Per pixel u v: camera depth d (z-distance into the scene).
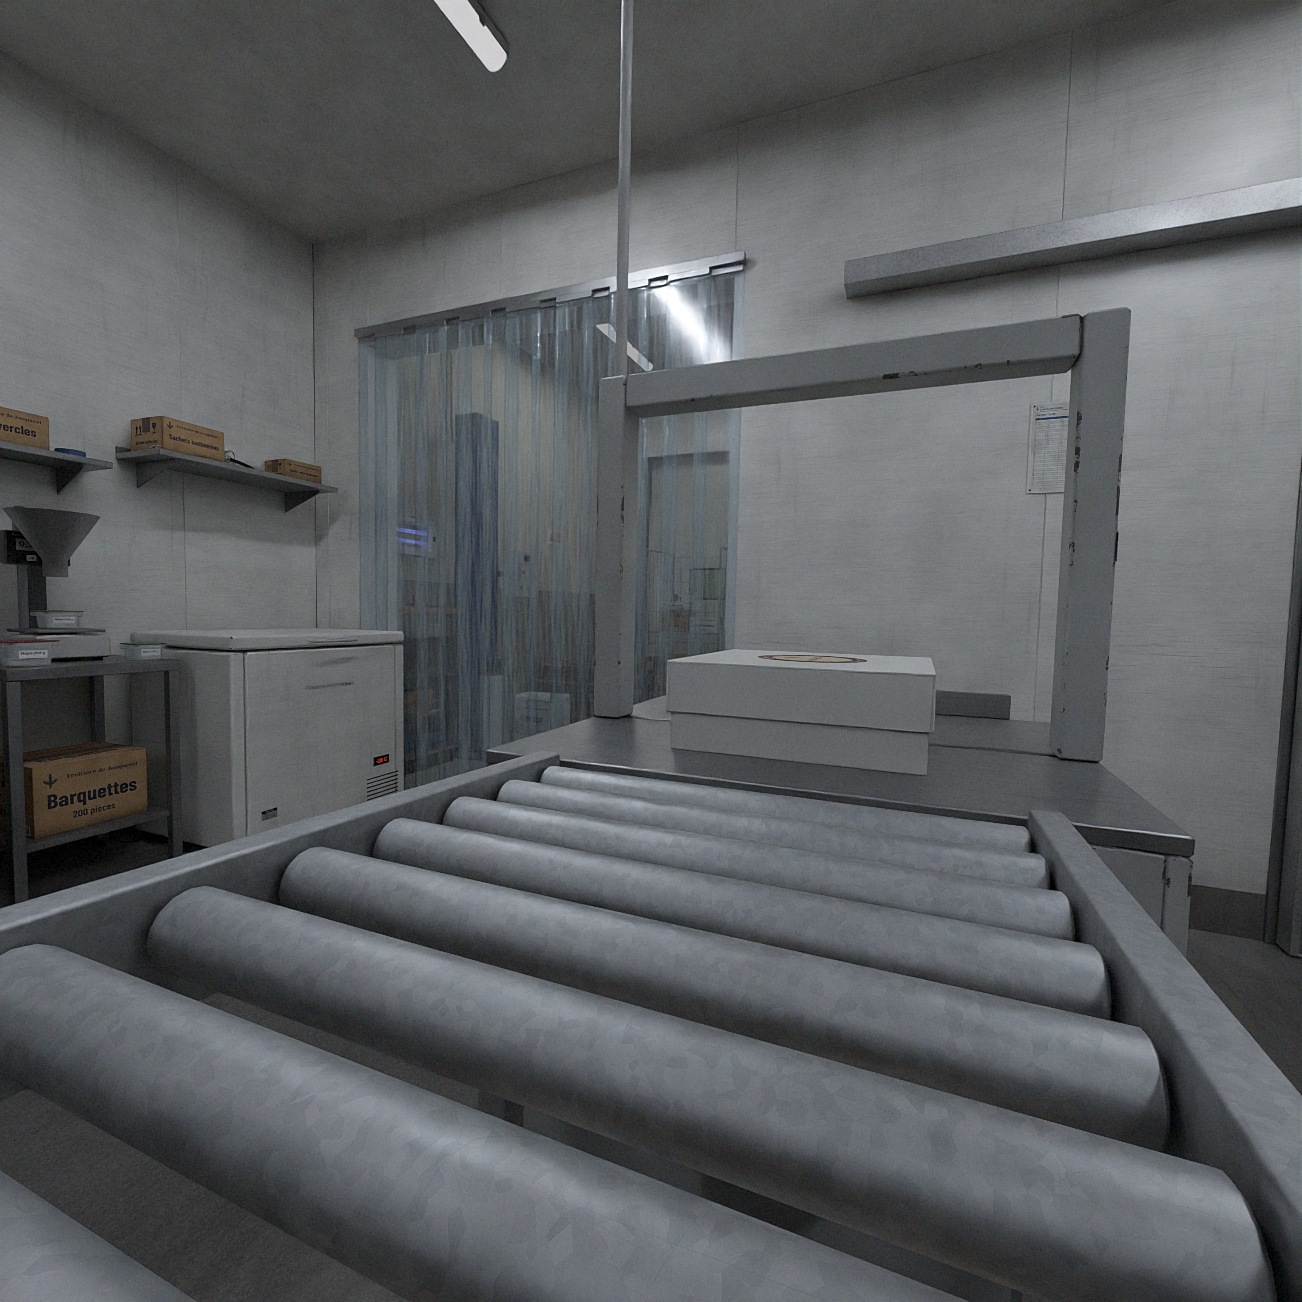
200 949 0.354
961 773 0.815
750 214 2.579
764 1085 0.243
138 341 2.749
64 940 0.341
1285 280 1.963
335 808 2.911
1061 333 0.879
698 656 1.013
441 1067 0.291
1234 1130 0.216
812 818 0.638
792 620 2.590
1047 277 2.200
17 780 2.005
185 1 2.105
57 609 2.529
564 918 0.375
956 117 2.283
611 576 1.161
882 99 2.373
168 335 2.856
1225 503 2.043
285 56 2.308
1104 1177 0.204
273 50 2.284
